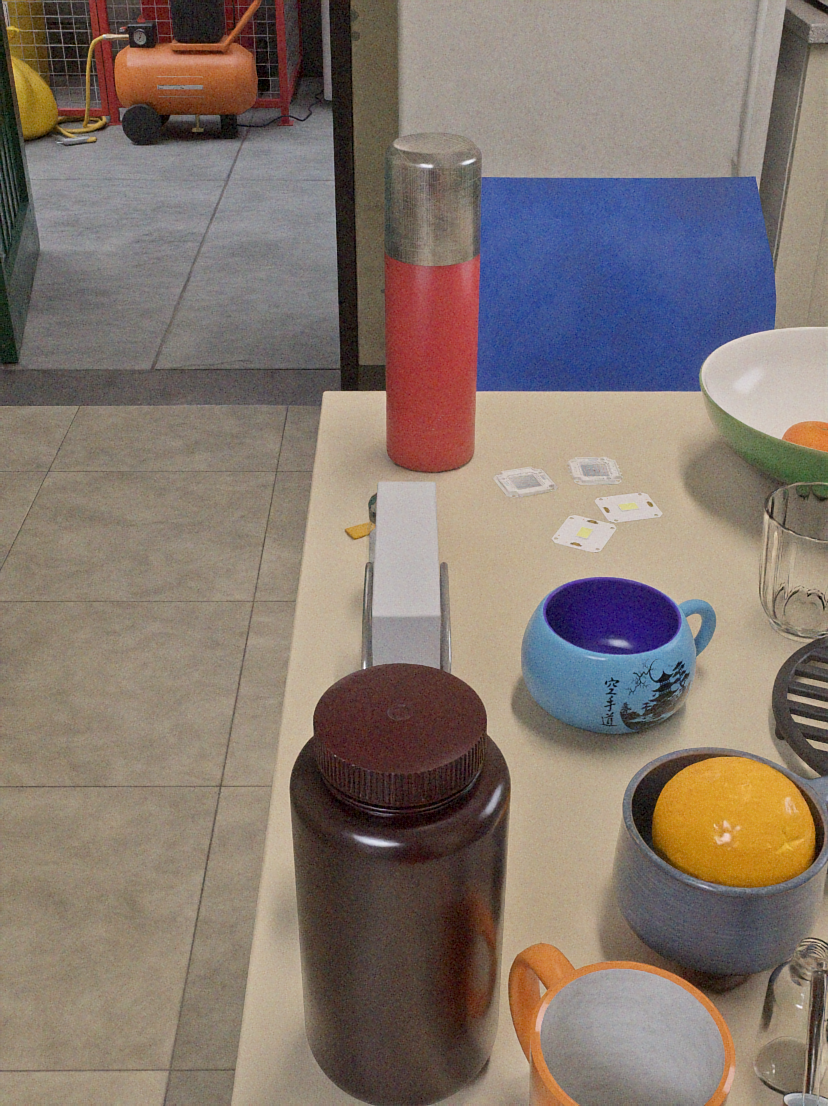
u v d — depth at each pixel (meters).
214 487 2.561
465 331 1.033
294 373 3.014
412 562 0.740
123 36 4.563
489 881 0.525
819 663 0.872
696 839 0.629
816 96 2.110
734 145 1.930
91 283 3.496
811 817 0.644
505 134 1.919
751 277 1.546
